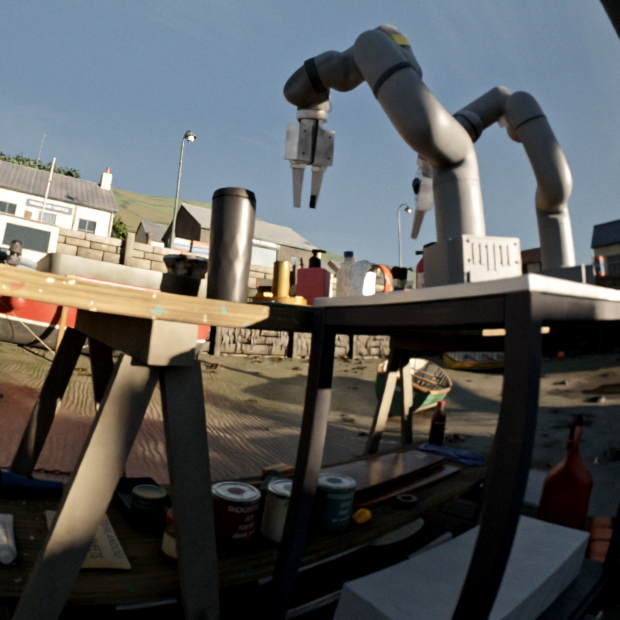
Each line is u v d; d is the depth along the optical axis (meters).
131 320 0.596
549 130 0.560
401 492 0.807
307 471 0.491
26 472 0.864
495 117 0.743
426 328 0.612
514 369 0.248
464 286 0.332
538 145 0.571
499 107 0.728
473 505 1.007
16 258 0.501
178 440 0.507
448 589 0.326
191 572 0.453
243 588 0.717
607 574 0.223
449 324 0.341
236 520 0.633
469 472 0.874
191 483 0.495
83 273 0.632
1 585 0.416
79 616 0.578
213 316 0.544
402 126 0.501
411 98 0.487
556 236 0.564
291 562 0.442
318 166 0.887
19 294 0.463
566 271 0.518
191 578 0.449
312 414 0.521
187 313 0.532
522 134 0.609
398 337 1.421
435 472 0.909
